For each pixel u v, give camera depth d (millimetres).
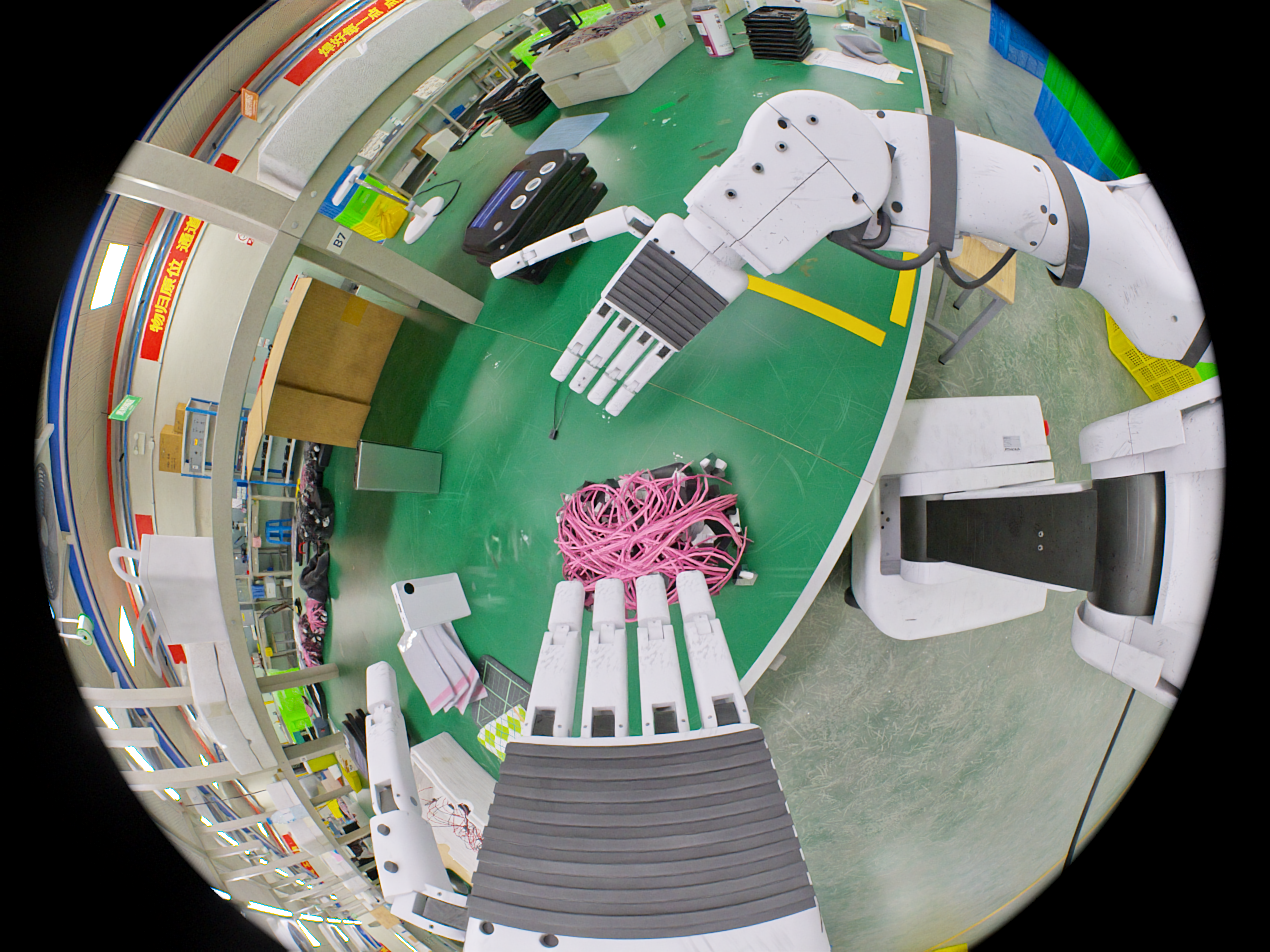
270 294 204
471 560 448
